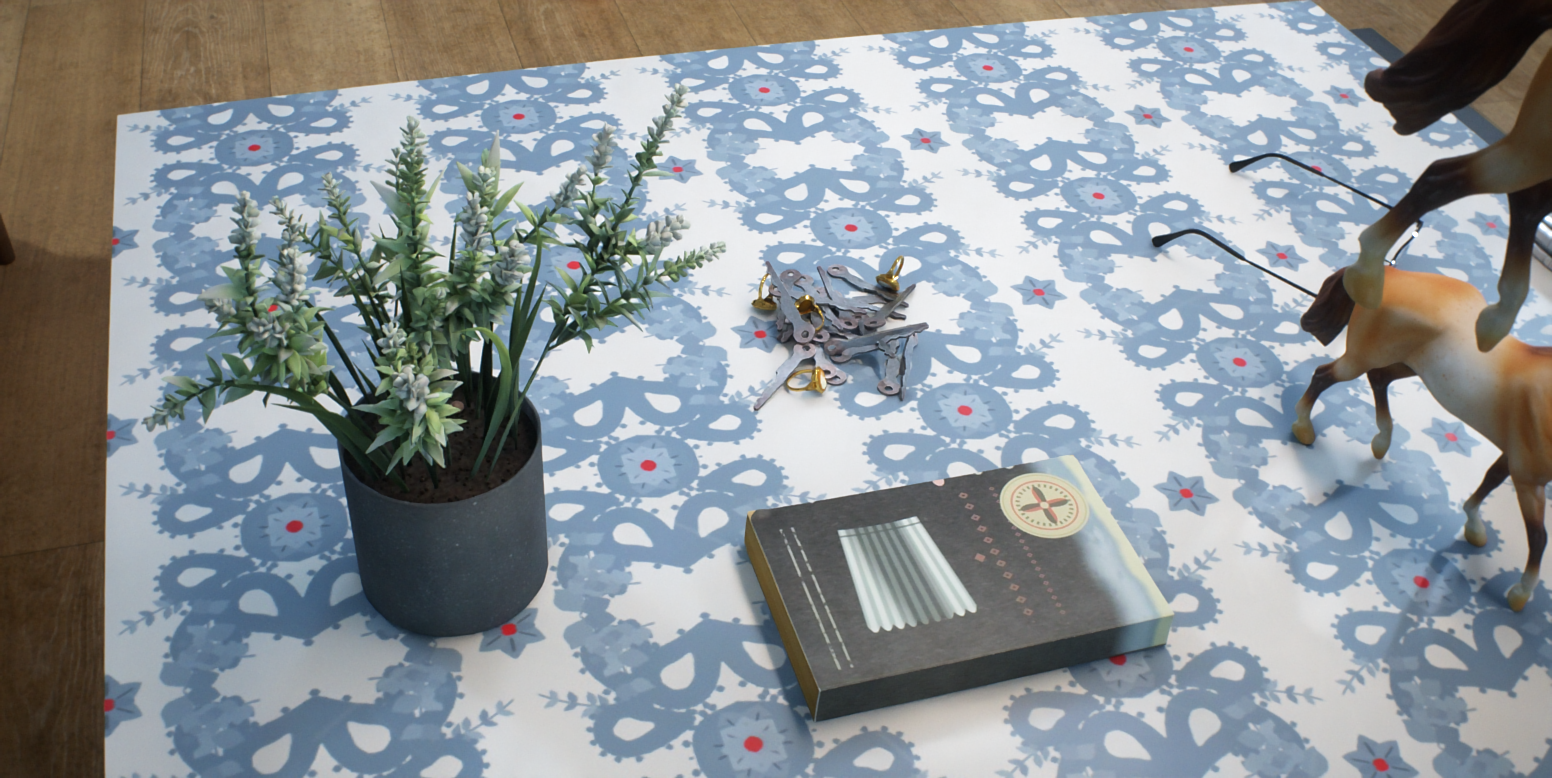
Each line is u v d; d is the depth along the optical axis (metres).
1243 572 0.725
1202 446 0.795
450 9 2.833
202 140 0.965
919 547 0.697
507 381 0.584
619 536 0.718
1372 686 0.674
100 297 2.099
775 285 0.845
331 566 0.692
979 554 0.696
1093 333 0.864
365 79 2.611
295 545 0.700
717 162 0.980
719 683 0.655
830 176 0.975
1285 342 0.870
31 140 2.405
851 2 2.957
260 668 0.644
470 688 0.644
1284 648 0.689
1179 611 0.703
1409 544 0.746
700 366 0.819
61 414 1.908
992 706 0.654
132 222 0.891
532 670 0.653
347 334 0.822
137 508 0.711
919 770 0.626
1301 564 0.731
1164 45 1.155
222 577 0.682
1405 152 1.055
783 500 0.744
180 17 2.757
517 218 0.917
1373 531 0.752
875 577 0.681
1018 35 1.150
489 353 0.623
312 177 0.939
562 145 0.985
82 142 2.408
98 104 2.502
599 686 0.649
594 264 0.616
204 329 0.818
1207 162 1.022
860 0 2.966
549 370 0.809
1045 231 0.942
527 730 0.629
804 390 0.802
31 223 2.227
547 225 0.913
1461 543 0.749
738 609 0.688
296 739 0.617
